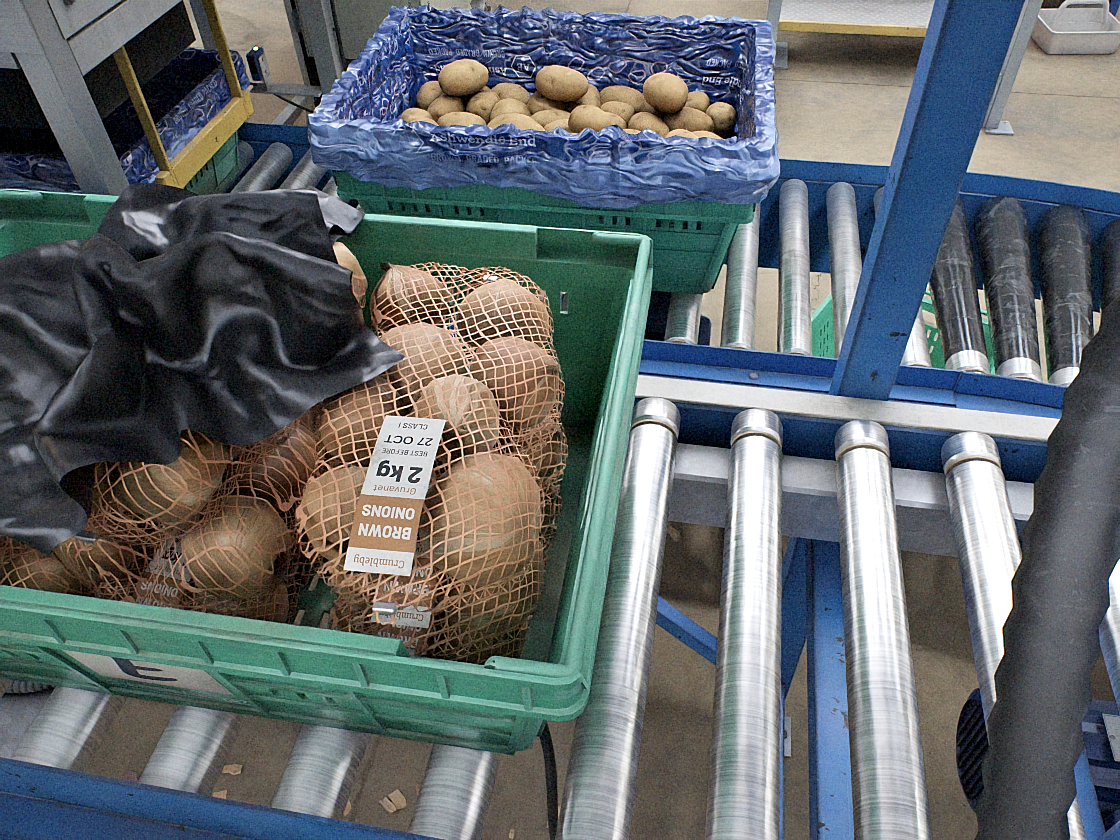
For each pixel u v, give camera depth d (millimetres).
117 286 498
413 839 516
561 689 430
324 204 707
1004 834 157
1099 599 150
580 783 590
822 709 826
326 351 542
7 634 491
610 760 598
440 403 520
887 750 598
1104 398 153
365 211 1282
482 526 463
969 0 591
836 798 767
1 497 481
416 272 624
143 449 485
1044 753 152
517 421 541
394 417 501
